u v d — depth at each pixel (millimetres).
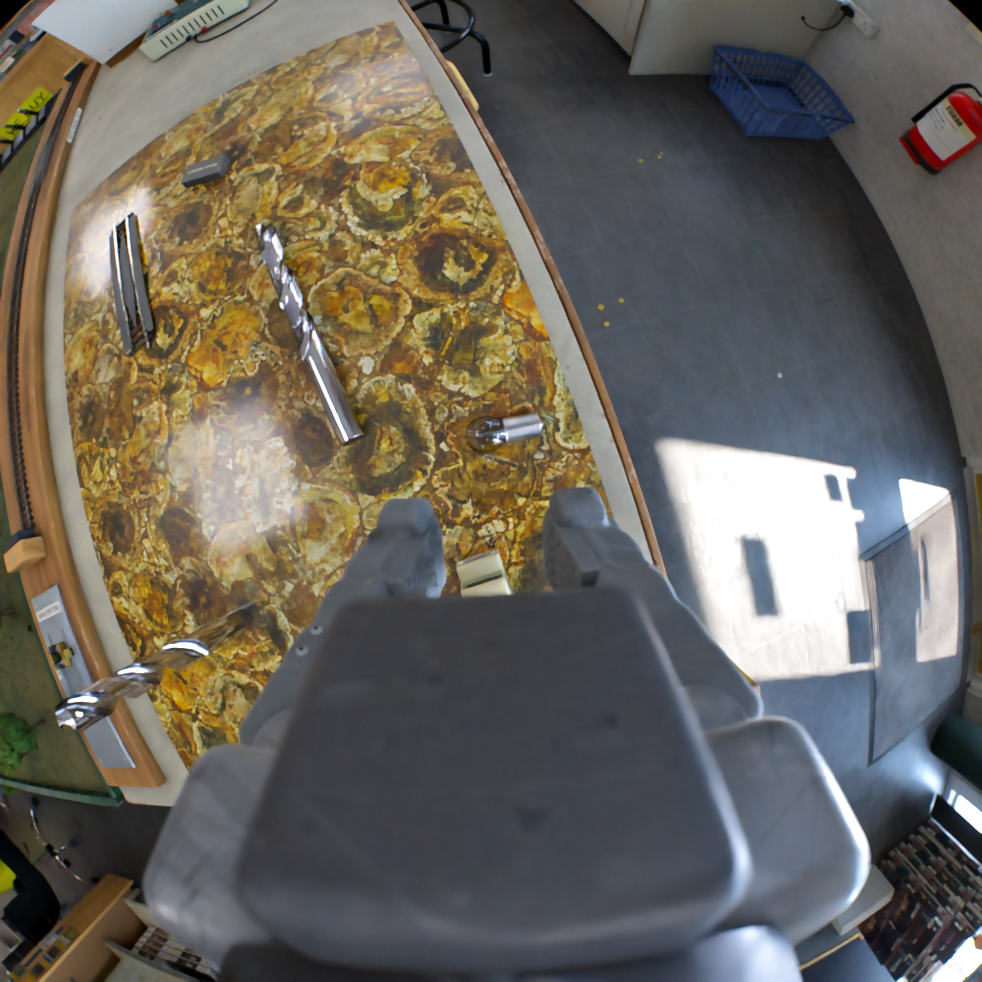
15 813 1479
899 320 1041
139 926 1179
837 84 749
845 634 1123
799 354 1078
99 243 305
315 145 291
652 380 1108
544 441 300
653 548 302
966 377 919
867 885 1080
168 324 307
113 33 203
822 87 796
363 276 298
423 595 51
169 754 336
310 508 310
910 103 506
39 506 308
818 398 1084
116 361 312
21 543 279
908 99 500
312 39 281
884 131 715
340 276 299
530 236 292
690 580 1137
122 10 162
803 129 997
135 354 310
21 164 303
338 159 292
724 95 970
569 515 139
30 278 295
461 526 306
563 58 1035
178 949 1059
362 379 303
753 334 1083
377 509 308
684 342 1096
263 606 317
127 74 287
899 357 1052
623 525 302
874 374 1065
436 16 1032
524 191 1086
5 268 297
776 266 1062
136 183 299
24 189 288
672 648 89
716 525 1124
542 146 1072
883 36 356
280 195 296
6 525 321
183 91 290
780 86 984
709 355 1095
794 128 936
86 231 305
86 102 292
